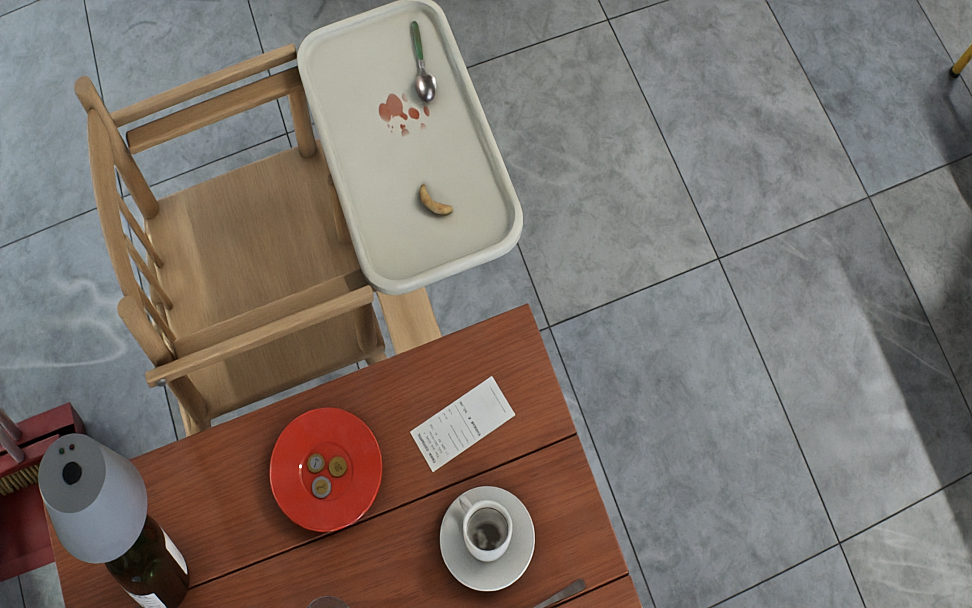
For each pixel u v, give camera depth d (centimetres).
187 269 187.8
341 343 182.6
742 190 258.8
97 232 256.2
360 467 153.6
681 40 274.8
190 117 177.2
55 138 266.2
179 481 154.1
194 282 186.9
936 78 271.0
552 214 256.6
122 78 272.4
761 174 260.4
